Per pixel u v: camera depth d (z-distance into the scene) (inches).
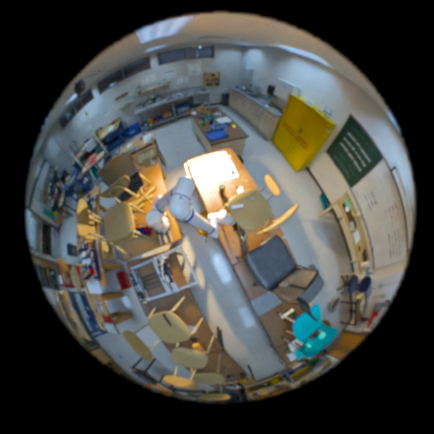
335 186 85.45
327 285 70.97
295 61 40.66
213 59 81.78
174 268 52.40
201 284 75.05
